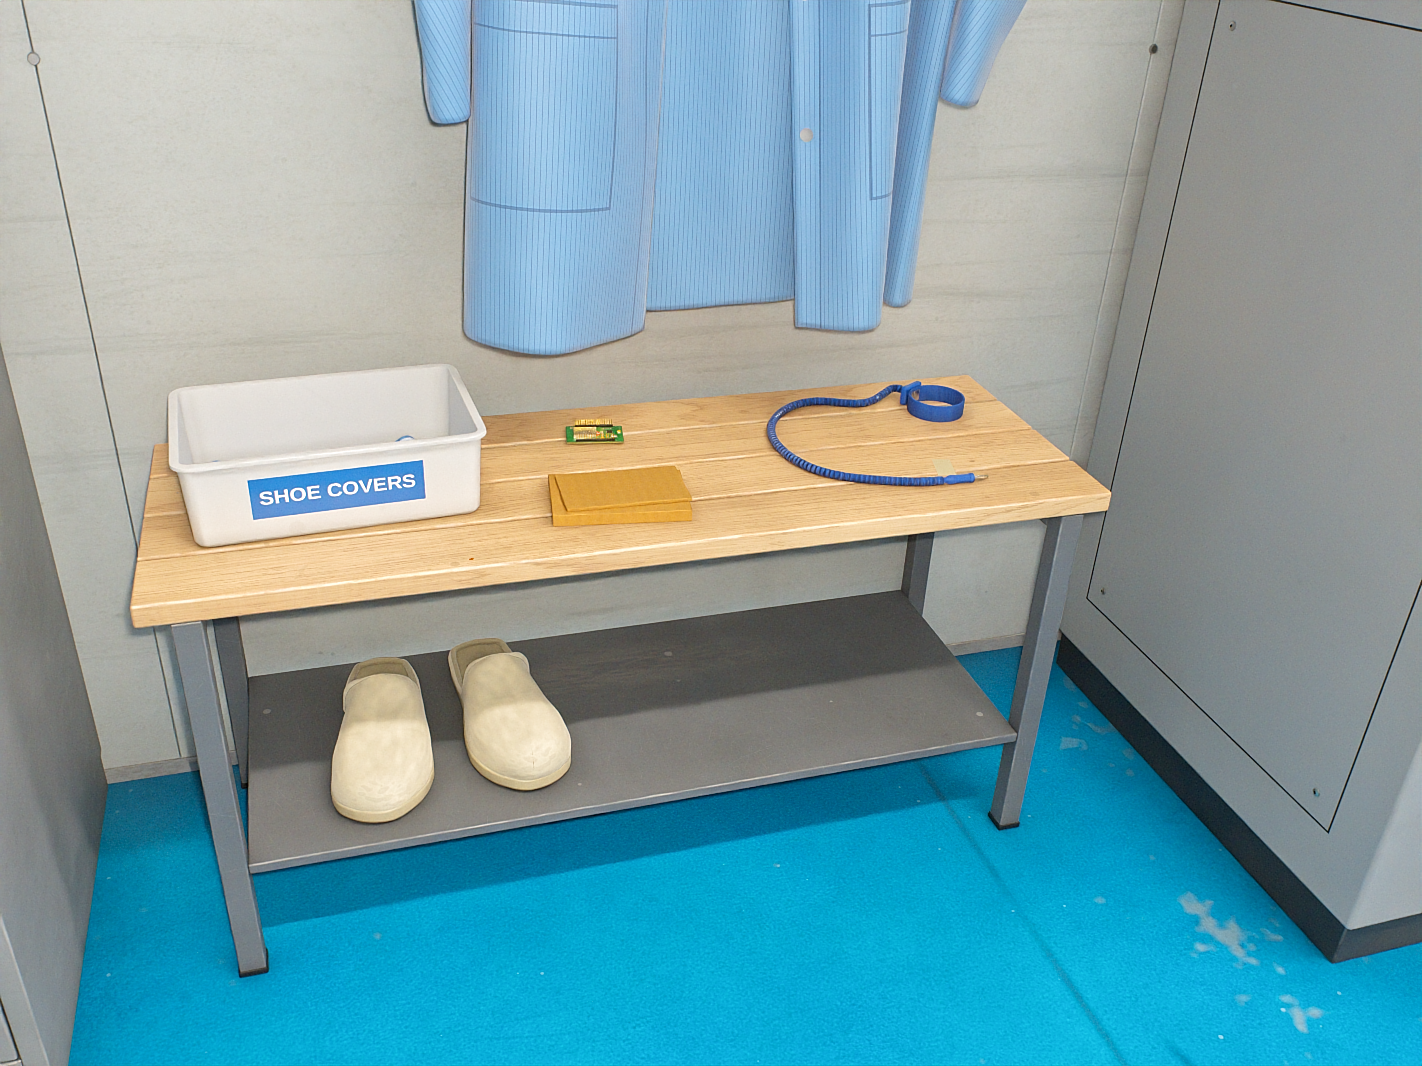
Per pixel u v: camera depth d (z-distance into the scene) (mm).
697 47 1190
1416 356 1133
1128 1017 1267
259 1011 1232
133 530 1365
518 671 1371
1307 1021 1271
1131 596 1586
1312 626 1293
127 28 1136
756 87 1235
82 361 1264
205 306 1272
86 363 1266
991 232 1491
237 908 1223
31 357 1248
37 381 1260
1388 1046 1249
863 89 1172
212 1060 1183
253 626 1461
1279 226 1275
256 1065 1180
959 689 1493
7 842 1057
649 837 1461
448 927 1333
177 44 1153
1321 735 1299
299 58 1188
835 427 1399
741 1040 1225
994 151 1442
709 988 1278
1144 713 1588
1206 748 1478
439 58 1065
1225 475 1394
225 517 1111
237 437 1247
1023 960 1325
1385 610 1200
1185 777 1539
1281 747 1357
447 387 1293
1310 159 1226
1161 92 1467
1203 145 1368
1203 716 1477
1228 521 1398
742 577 1630
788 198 1294
